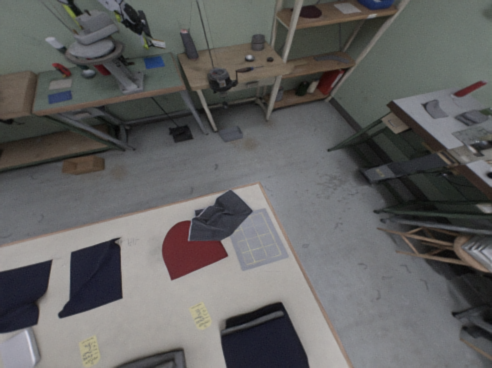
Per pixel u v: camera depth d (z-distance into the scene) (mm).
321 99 1839
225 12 913
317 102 1820
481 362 936
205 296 392
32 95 897
